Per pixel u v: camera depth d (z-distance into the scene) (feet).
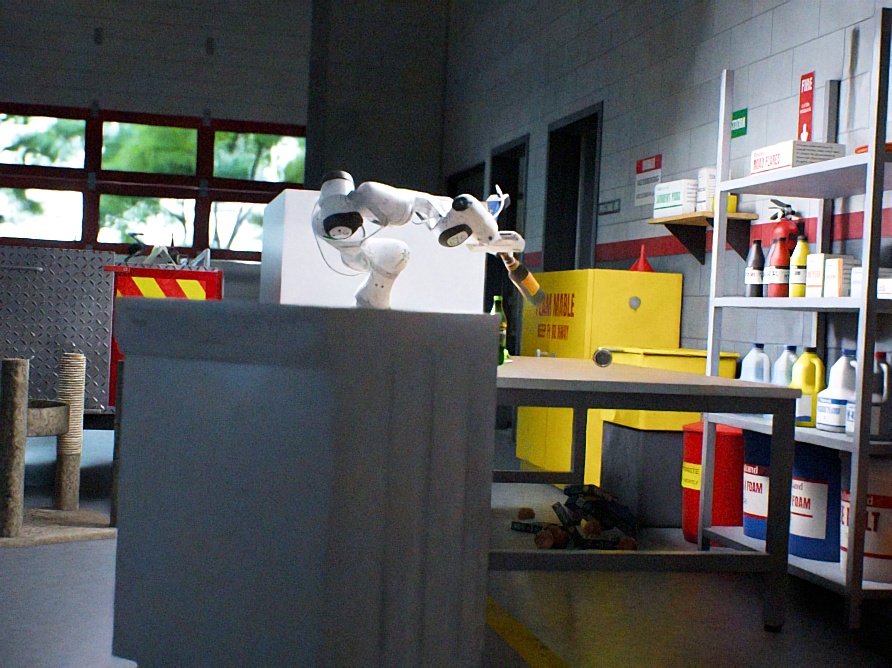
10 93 35.975
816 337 16.307
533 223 29.185
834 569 13.627
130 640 9.516
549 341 22.259
